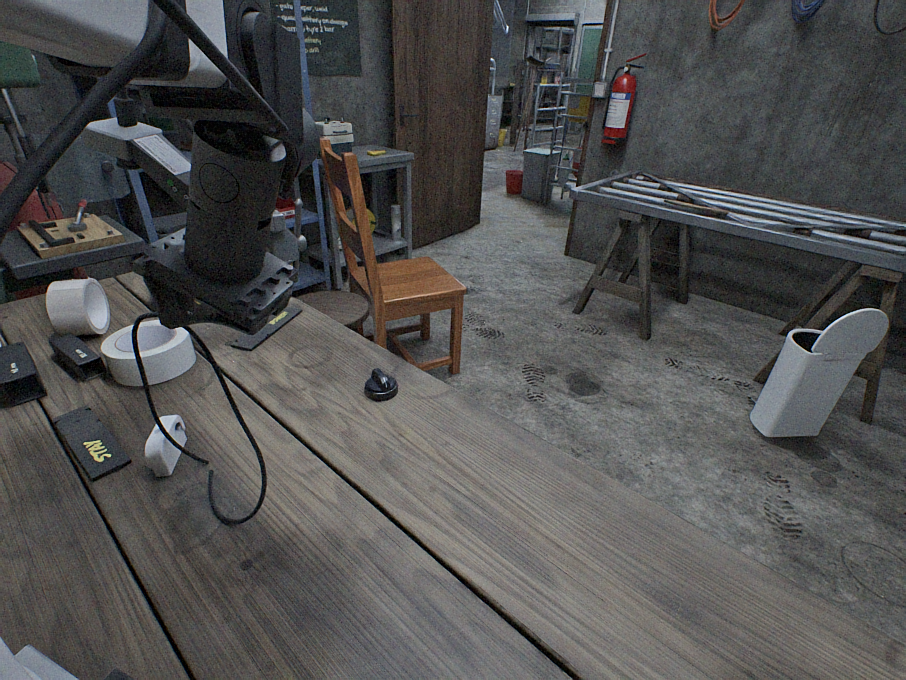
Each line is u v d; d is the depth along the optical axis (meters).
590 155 3.316
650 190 2.624
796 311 2.822
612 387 2.220
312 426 0.604
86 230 1.162
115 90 0.182
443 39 3.191
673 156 2.960
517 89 8.464
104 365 0.680
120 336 0.687
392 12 2.794
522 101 11.194
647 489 1.686
